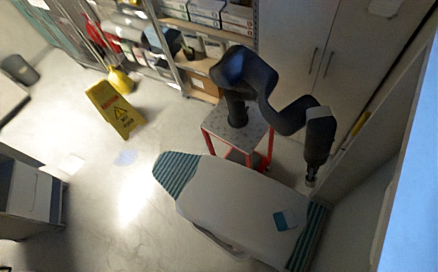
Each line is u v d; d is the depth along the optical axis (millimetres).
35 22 2943
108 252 2044
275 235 1137
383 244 263
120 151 2486
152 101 2737
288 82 1630
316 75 1462
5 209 1669
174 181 1322
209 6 1619
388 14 1007
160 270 1933
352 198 920
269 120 700
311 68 1437
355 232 727
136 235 2081
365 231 652
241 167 1312
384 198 614
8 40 2927
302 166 2186
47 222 1970
